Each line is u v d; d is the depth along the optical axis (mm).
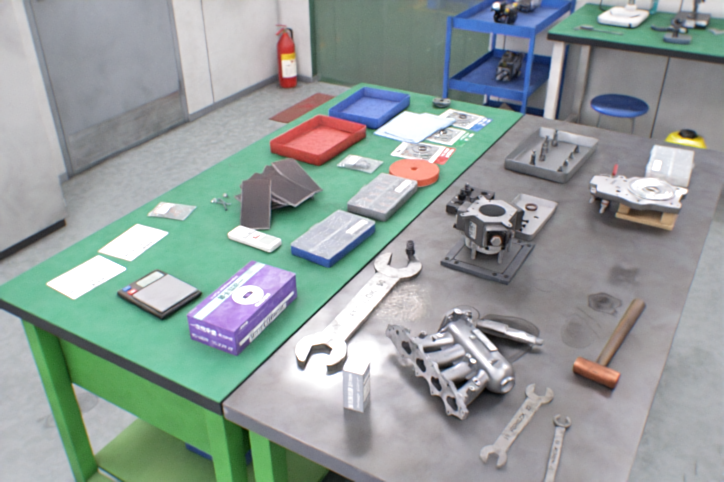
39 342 1666
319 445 1215
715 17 3713
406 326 1495
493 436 1231
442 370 1377
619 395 1315
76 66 3779
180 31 4368
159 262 1713
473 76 4014
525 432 1238
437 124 2424
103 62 3926
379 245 1775
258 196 1881
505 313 1532
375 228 1848
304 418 1269
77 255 1742
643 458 2217
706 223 1862
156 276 1631
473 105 2619
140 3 4040
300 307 1554
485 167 2162
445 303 1564
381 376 1363
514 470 1167
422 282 1635
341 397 1314
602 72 4150
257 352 1425
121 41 3995
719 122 3944
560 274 1660
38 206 3276
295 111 4787
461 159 2212
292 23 5141
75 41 3732
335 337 1442
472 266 1670
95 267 1691
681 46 3261
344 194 2013
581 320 1510
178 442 2031
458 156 2232
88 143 3984
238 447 1470
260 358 1410
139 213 1923
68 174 3923
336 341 1431
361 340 1456
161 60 4297
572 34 3445
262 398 1313
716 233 3395
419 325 1498
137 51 4115
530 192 2018
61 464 2208
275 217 1901
